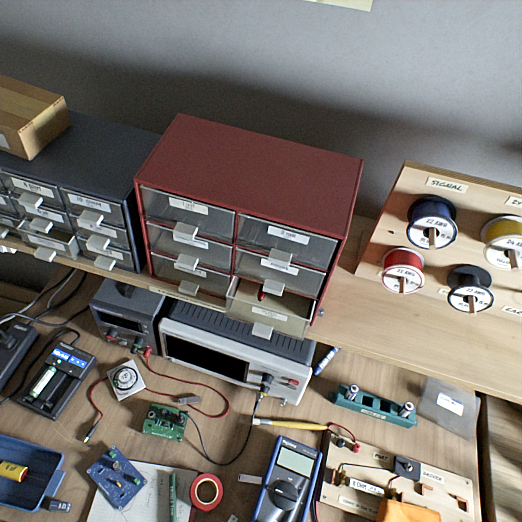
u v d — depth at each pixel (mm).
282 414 913
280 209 548
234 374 891
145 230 642
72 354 925
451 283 704
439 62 613
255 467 849
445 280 714
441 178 576
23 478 801
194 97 769
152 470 826
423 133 697
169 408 891
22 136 603
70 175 622
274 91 717
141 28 703
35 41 780
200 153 600
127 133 688
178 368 956
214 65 713
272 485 797
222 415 900
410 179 590
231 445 869
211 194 555
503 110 637
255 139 628
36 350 956
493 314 743
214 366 893
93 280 1075
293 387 842
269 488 794
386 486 836
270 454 865
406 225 652
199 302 721
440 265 693
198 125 637
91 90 824
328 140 756
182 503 798
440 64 615
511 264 557
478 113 650
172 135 618
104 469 817
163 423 873
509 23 559
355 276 769
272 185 573
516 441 920
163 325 842
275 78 699
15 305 1486
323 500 813
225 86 736
